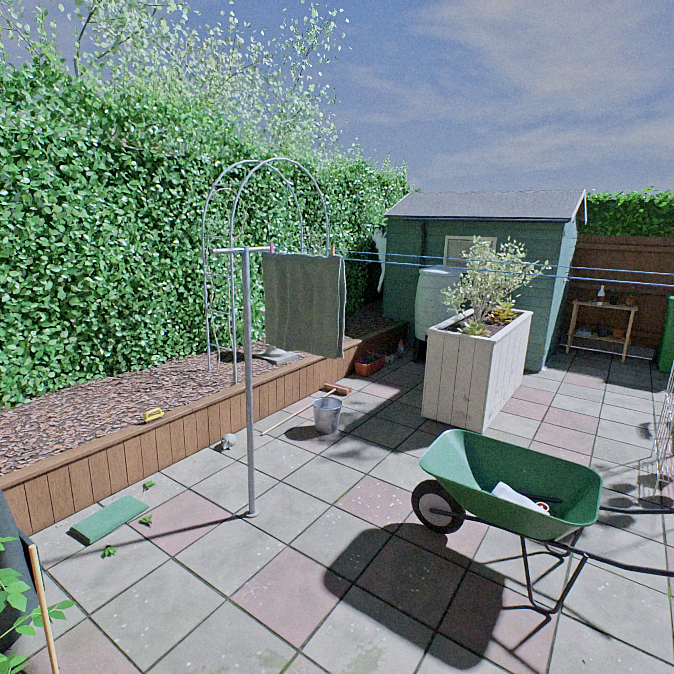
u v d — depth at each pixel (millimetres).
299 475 3199
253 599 2143
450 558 2439
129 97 3592
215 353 4503
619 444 3784
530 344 5595
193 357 4337
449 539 2586
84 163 3281
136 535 2553
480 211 5713
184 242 4031
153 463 3154
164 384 3708
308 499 2924
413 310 6459
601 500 2998
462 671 1825
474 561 2423
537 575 2337
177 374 3938
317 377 4742
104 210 3383
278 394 4225
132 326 3802
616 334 6158
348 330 5835
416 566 2377
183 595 2156
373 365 5334
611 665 1865
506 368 4246
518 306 5587
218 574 2288
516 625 2041
